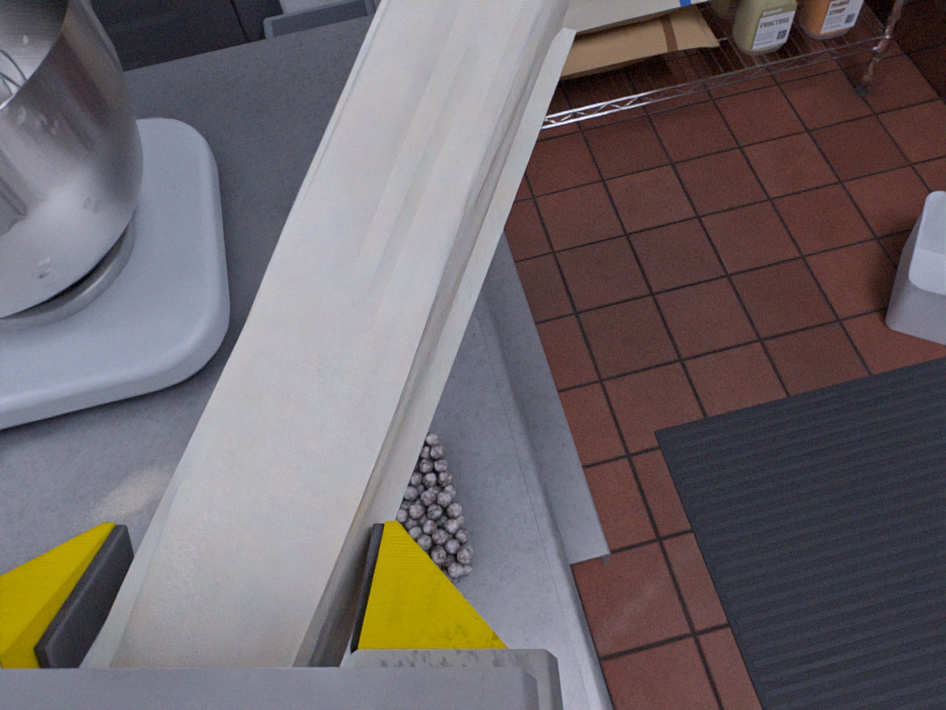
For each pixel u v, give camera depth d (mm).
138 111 652
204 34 1812
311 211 124
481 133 125
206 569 112
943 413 1401
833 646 1226
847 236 1615
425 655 93
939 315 1406
